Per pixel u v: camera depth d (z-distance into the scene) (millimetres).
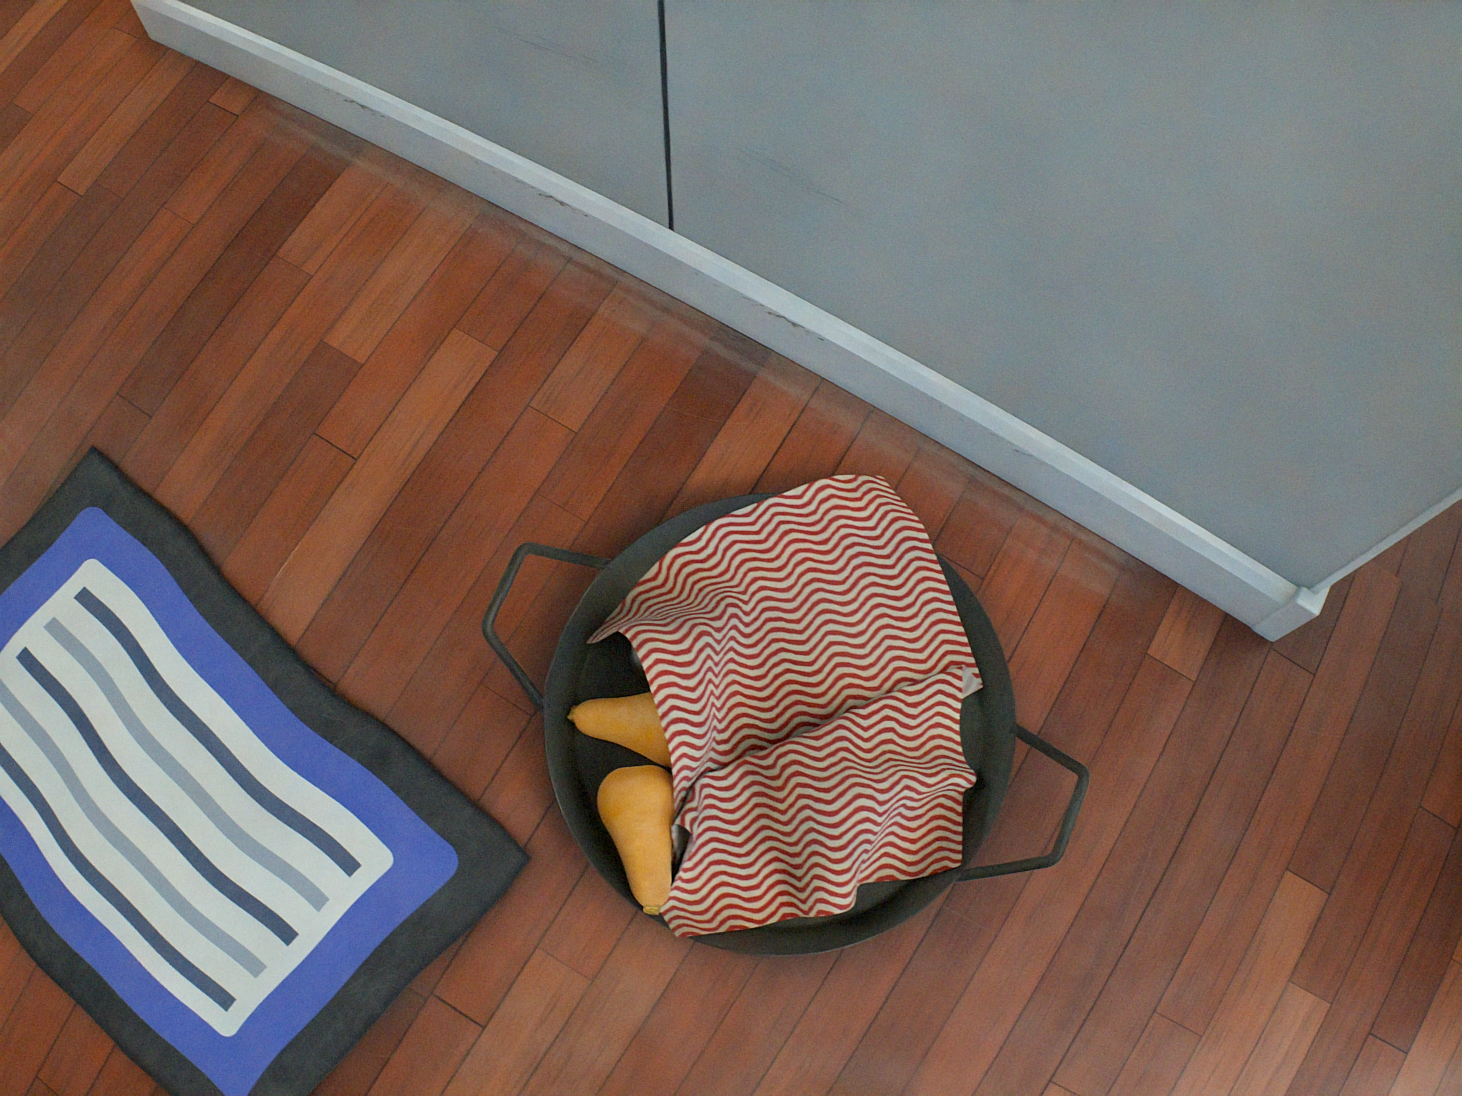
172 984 1000
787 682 1096
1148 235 759
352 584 1122
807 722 1086
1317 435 827
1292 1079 987
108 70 1310
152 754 1065
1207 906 1038
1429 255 613
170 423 1169
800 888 1025
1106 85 663
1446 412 714
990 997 1017
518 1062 997
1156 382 898
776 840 1042
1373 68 530
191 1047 981
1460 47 481
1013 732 1054
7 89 1308
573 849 1054
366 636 1108
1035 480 1122
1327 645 1111
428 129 1174
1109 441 1013
